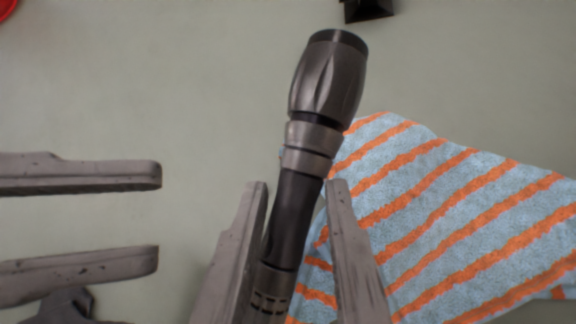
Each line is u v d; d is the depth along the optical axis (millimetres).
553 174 194
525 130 224
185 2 431
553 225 188
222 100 328
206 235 264
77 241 303
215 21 392
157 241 276
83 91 411
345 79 107
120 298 262
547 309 178
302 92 110
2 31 573
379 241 179
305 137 109
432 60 273
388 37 298
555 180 192
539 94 232
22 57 504
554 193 191
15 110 441
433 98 256
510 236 192
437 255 192
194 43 385
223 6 400
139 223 290
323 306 200
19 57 508
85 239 301
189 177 296
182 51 385
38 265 77
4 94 470
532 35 255
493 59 256
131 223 293
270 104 306
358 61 110
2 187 80
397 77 276
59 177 86
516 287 180
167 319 242
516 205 198
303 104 110
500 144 225
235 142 298
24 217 340
